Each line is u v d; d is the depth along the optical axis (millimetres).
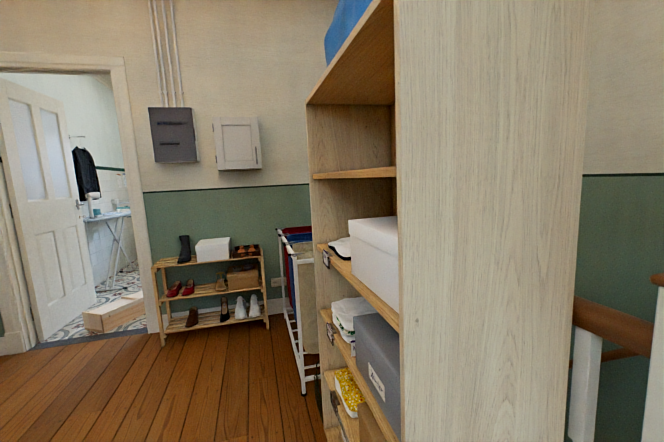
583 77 540
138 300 2919
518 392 599
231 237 2665
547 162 544
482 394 577
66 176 3000
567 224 575
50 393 1879
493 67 493
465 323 546
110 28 2256
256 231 2712
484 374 572
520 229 549
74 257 3011
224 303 2660
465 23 471
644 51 1299
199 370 2039
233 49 2478
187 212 2551
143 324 2754
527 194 543
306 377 1754
